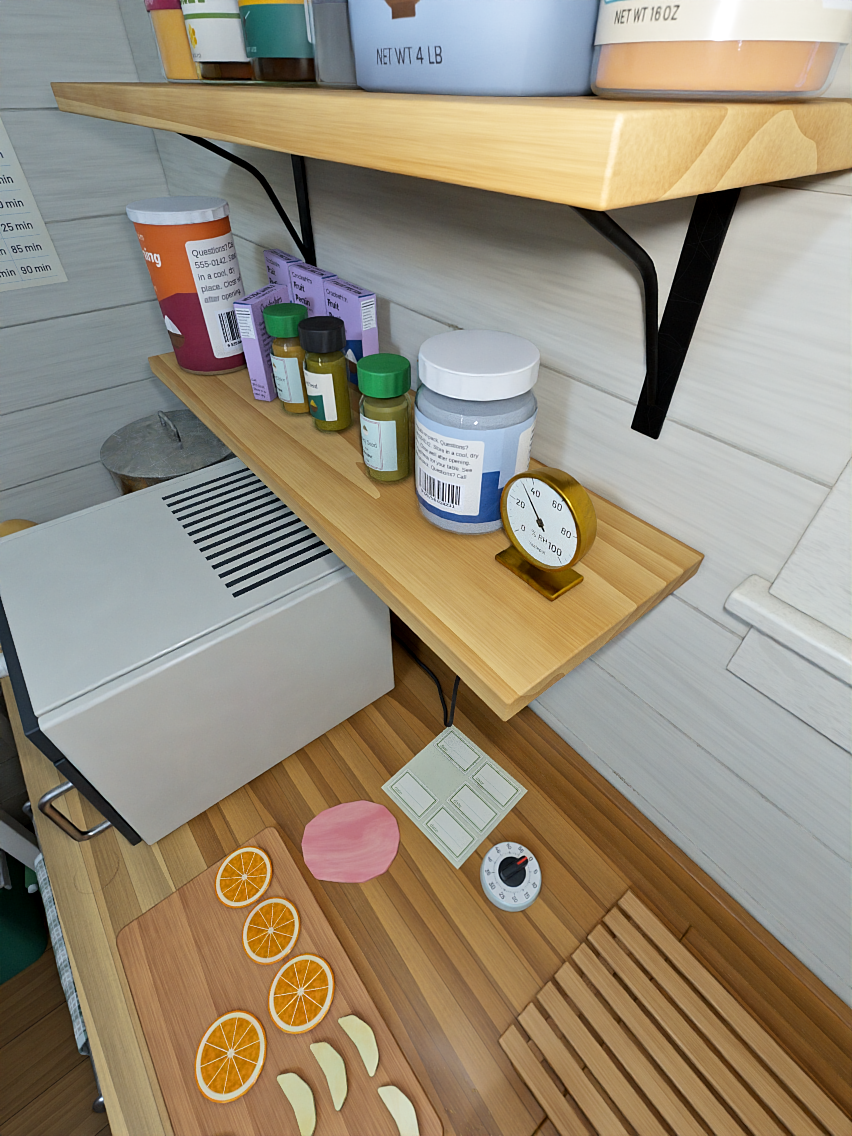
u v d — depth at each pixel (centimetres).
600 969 58.0
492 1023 56.2
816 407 32.0
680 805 57.6
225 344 64.4
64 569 63.5
